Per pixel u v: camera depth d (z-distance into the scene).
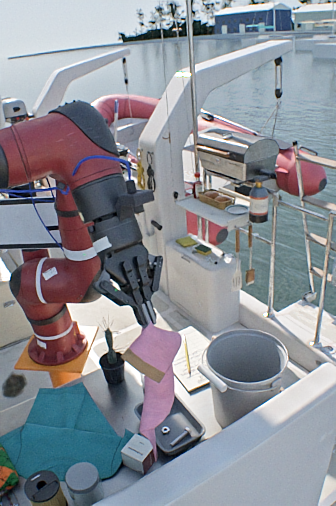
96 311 2.989
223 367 1.042
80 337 1.485
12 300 2.605
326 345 2.236
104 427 1.013
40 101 4.534
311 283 2.576
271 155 2.232
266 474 0.780
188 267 2.668
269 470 0.781
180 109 2.607
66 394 1.110
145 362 0.650
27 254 1.277
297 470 0.860
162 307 2.971
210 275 2.493
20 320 2.685
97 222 0.628
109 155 0.613
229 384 0.878
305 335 2.336
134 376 1.173
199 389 1.109
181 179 2.794
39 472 0.813
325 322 2.418
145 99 5.476
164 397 0.701
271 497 0.841
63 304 1.390
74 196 0.623
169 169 2.716
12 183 0.601
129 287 0.633
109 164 0.610
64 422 1.026
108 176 0.607
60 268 1.196
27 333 2.744
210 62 2.742
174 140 2.661
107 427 1.013
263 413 0.772
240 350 1.039
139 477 0.883
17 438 0.989
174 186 2.783
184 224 2.937
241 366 1.057
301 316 2.494
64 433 0.984
